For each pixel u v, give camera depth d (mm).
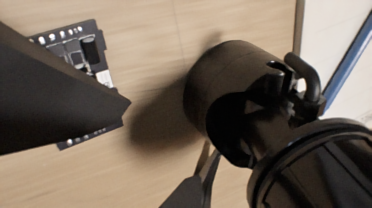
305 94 146
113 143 197
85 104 94
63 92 85
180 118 213
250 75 170
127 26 167
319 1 213
